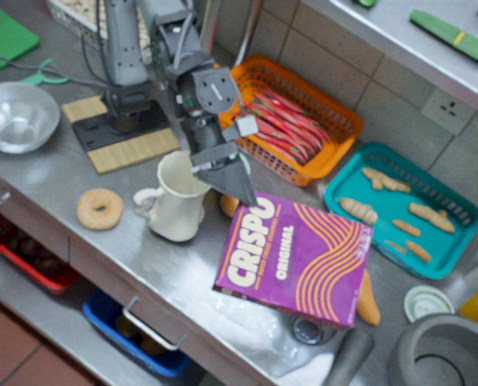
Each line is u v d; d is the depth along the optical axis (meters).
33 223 1.421
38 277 1.747
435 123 1.428
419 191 1.510
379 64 1.414
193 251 1.326
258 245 1.046
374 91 1.465
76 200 1.334
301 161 1.469
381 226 1.445
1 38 1.492
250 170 1.459
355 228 1.073
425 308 1.354
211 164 1.078
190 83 0.981
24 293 1.875
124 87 1.286
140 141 1.423
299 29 1.475
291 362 1.245
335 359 1.266
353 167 1.473
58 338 1.828
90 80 1.501
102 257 1.303
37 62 1.498
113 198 1.324
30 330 2.051
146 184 1.386
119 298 1.417
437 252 1.438
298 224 1.066
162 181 1.248
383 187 1.503
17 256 1.924
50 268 1.870
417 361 1.255
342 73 1.484
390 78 1.420
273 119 1.460
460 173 1.475
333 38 1.439
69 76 1.480
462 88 1.041
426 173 1.488
